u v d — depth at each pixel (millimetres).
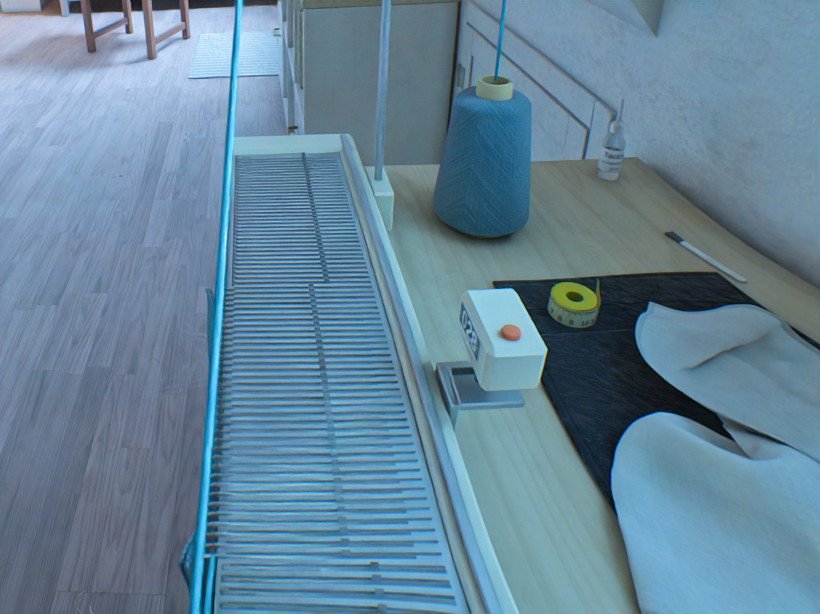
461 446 452
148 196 2261
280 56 3039
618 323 545
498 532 392
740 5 654
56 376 1514
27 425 1383
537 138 1154
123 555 1099
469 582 313
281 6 2984
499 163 641
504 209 655
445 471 365
